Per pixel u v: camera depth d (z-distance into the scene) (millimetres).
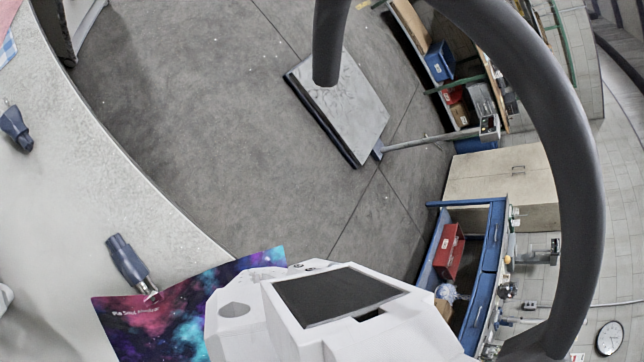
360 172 1751
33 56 106
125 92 839
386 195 1930
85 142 155
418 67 2701
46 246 119
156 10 913
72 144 146
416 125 2417
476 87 2223
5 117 82
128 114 850
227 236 1104
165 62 962
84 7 490
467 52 2586
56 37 446
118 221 171
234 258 241
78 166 150
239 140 1194
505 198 1727
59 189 135
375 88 2006
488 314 1186
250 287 97
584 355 716
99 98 758
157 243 193
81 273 139
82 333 124
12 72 89
